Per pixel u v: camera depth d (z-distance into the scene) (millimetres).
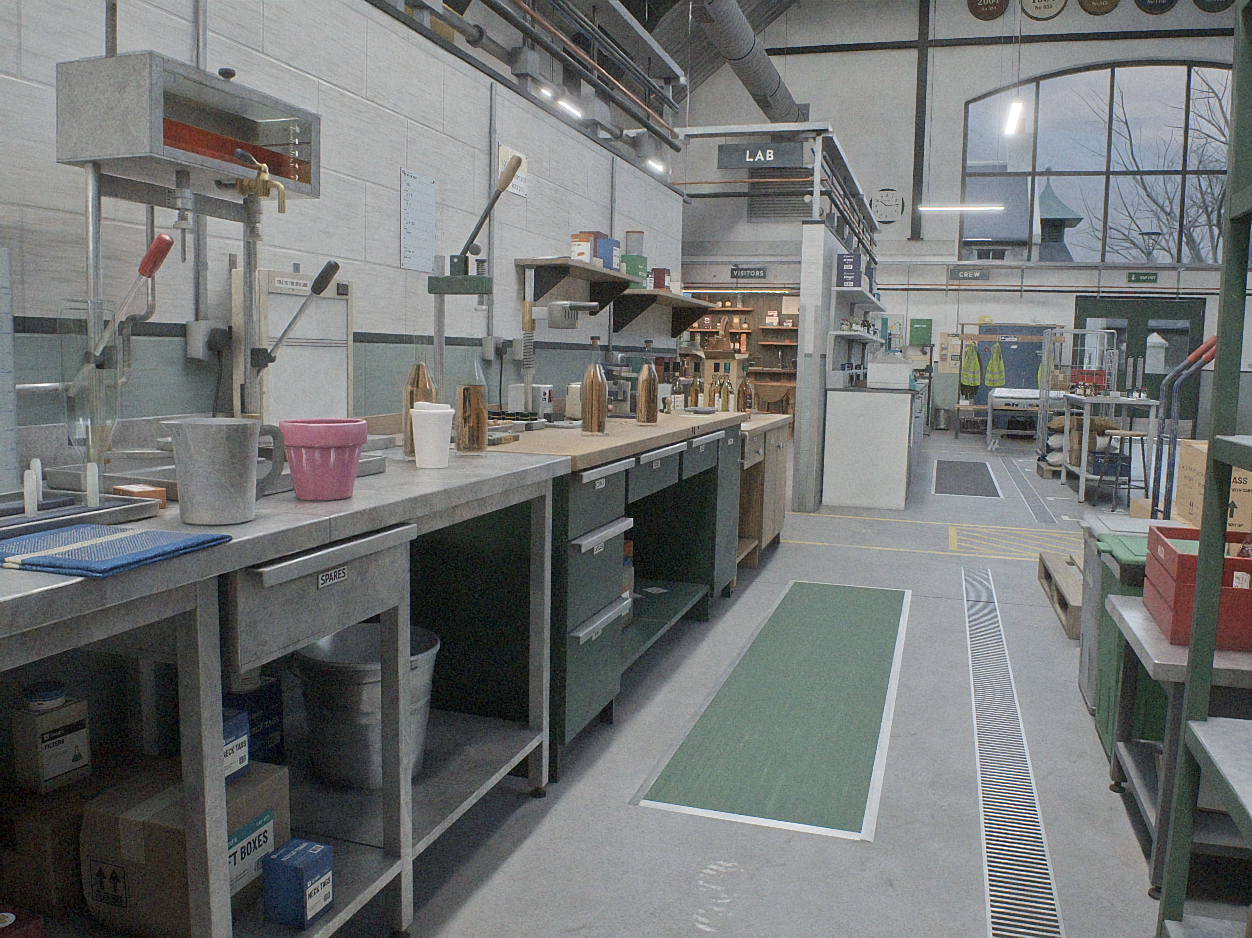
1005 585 4987
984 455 12170
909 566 5412
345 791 2071
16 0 1668
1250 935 1405
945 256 16548
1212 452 1642
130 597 1093
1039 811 2440
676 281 5663
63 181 1797
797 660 3662
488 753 2297
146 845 1492
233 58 2211
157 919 1502
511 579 2543
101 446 1641
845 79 16745
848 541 6127
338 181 2634
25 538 1171
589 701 2710
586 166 4407
